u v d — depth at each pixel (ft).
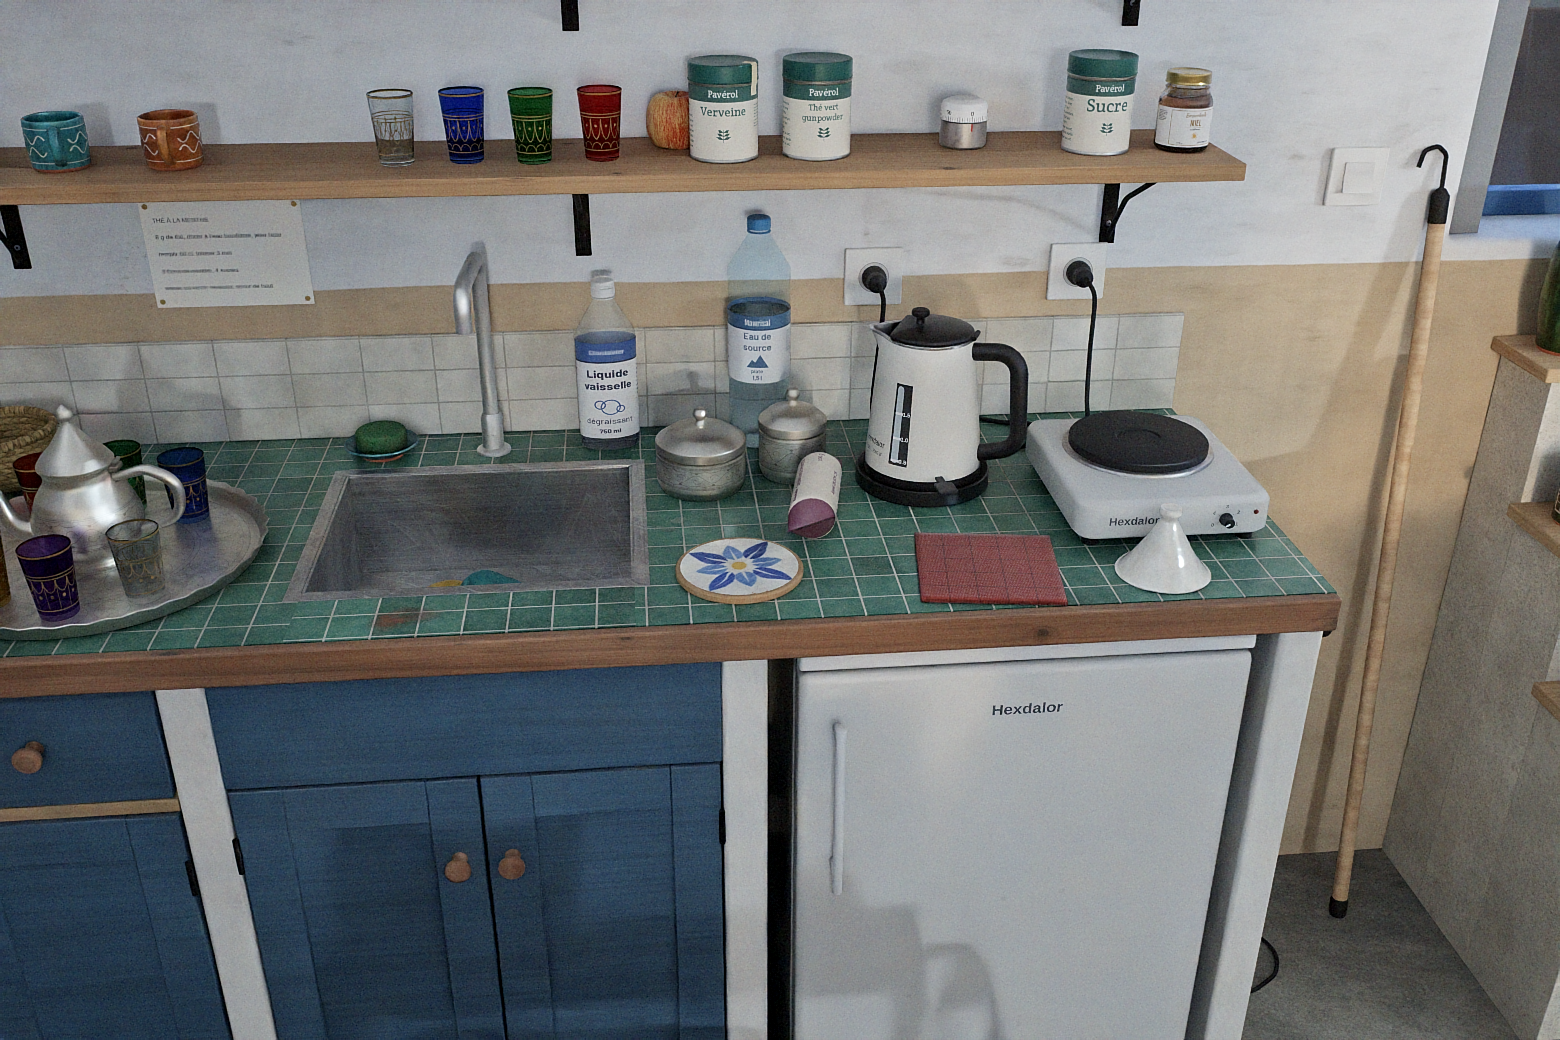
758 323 6.528
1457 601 7.883
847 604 5.529
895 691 5.602
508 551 6.764
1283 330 7.211
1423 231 7.052
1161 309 7.092
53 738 5.358
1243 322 7.168
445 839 5.750
